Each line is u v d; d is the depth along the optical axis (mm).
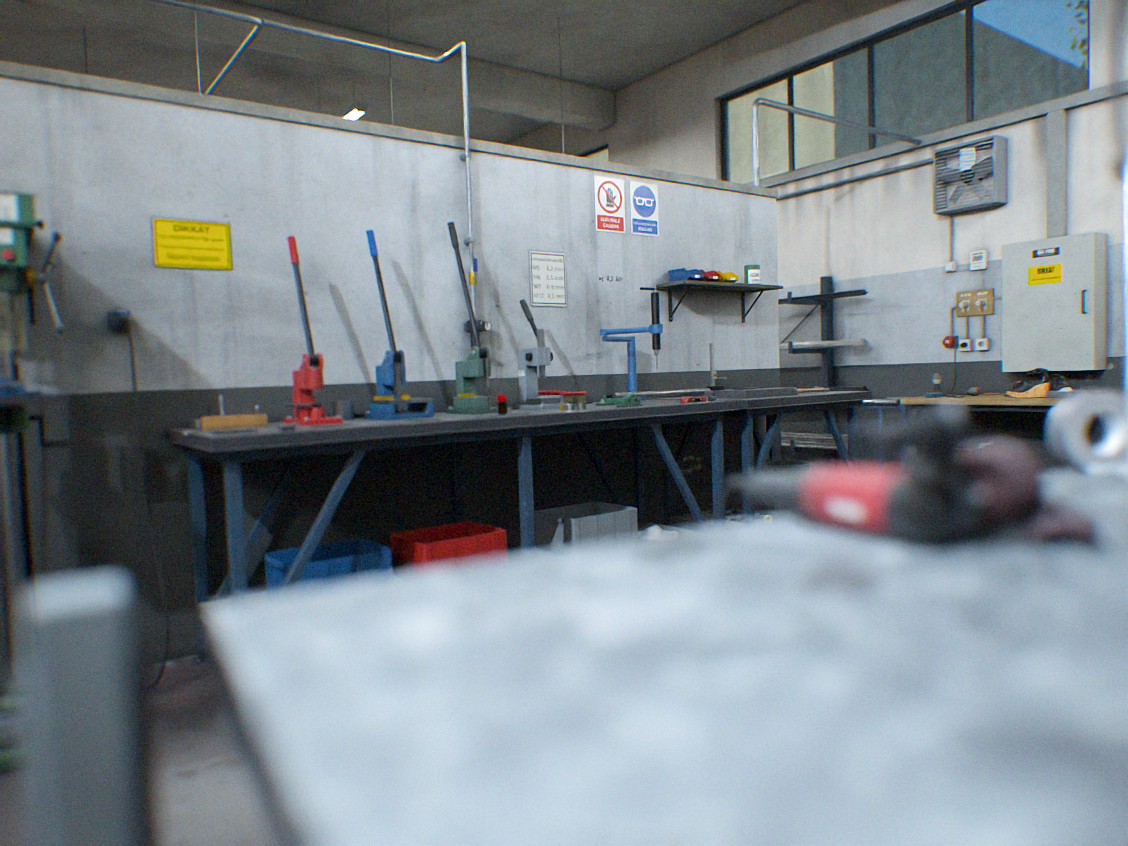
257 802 1932
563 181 3973
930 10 5900
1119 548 865
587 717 487
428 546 3004
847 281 6594
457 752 447
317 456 3273
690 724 472
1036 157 5378
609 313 4167
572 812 382
